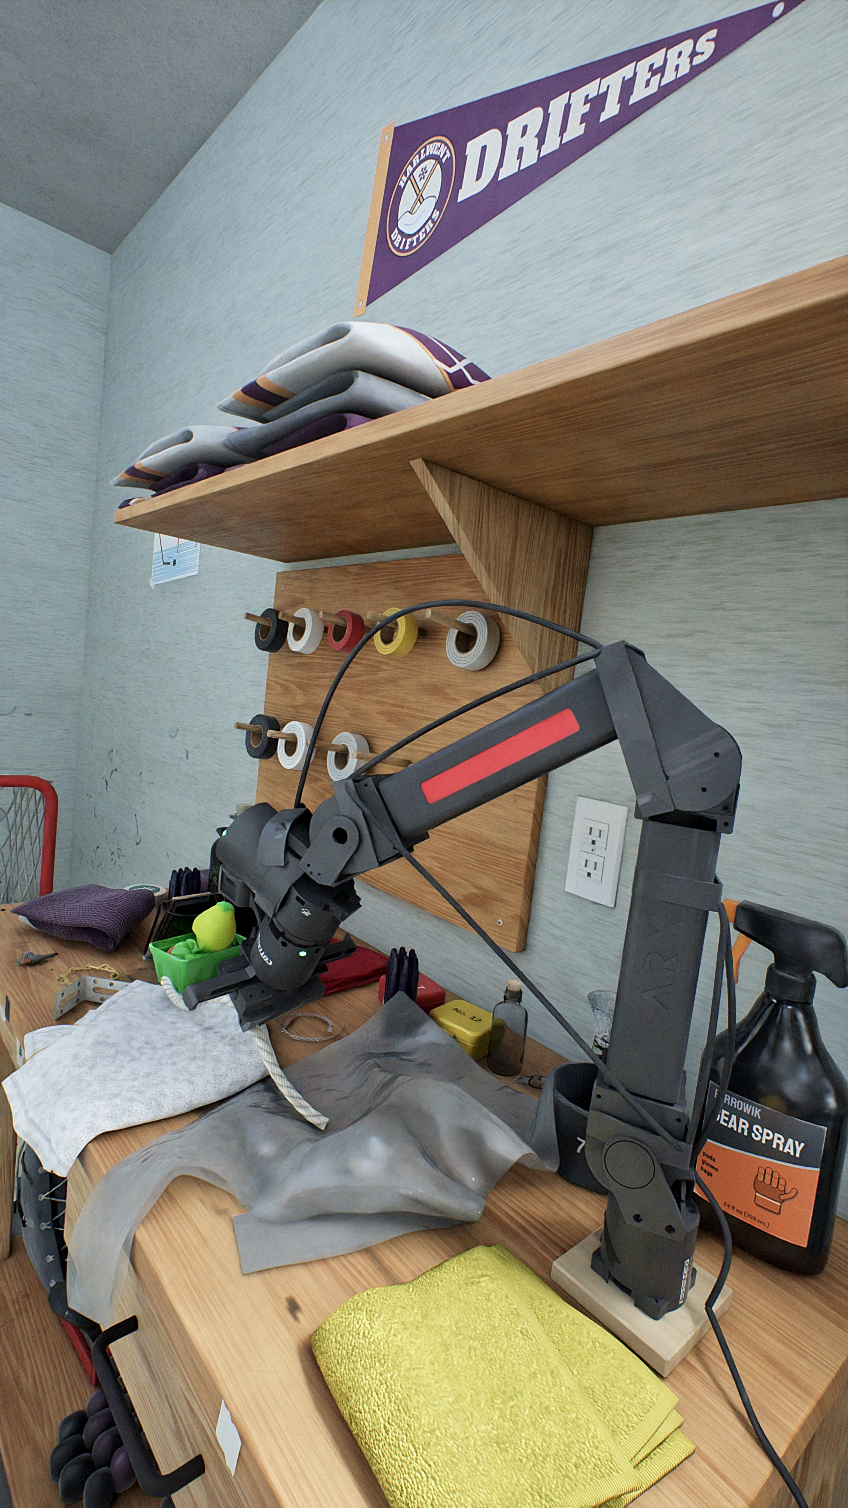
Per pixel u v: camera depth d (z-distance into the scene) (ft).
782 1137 1.743
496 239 3.133
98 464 7.409
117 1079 2.138
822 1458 1.798
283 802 4.258
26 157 5.950
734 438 1.709
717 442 1.745
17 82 5.165
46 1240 3.311
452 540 3.215
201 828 5.288
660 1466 1.265
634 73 2.613
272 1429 1.267
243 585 4.874
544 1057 2.707
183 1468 1.436
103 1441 2.772
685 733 1.428
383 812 1.713
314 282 4.273
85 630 7.606
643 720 1.446
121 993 2.596
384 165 3.763
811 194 2.141
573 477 2.137
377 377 2.321
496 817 2.951
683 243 2.454
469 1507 1.117
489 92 3.188
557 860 2.798
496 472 2.173
